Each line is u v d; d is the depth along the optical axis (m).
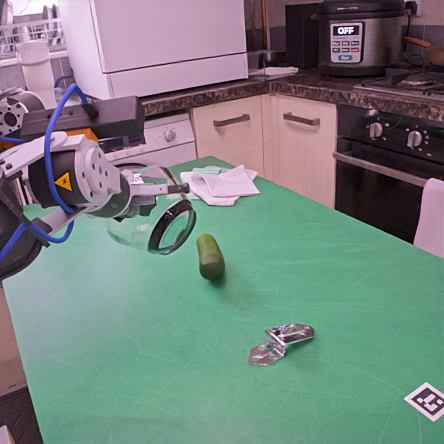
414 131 1.126
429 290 0.680
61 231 1.003
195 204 1.074
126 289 0.764
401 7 1.400
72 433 0.497
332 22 1.432
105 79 1.381
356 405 0.499
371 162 1.247
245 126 1.624
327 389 0.525
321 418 0.488
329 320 0.641
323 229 0.898
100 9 1.284
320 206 1.000
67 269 0.844
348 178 1.408
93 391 0.555
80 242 0.944
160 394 0.542
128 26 1.345
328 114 1.398
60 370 0.594
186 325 0.661
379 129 1.223
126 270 0.822
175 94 1.486
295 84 1.467
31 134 0.421
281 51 1.913
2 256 0.329
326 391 0.522
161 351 0.614
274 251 0.836
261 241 0.876
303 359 0.575
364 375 0.539
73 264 0.860
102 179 0.386
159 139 1.471
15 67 1.674
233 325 0.652
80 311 0.716
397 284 0.704
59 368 0.598
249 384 0.545
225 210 1.026
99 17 1.291
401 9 1.409
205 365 0.582
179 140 1.504
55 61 1.742
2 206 0.322
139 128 0.417
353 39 1.413
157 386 0.555
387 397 0.504
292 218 0.957
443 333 0.590
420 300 0.660
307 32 1.735
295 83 1.482
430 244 1.121
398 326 0.613
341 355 0.574
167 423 0.501
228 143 1.613
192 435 0.484
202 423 0.497
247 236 0.901
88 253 0.895
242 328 0.644
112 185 0.408
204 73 1.536
